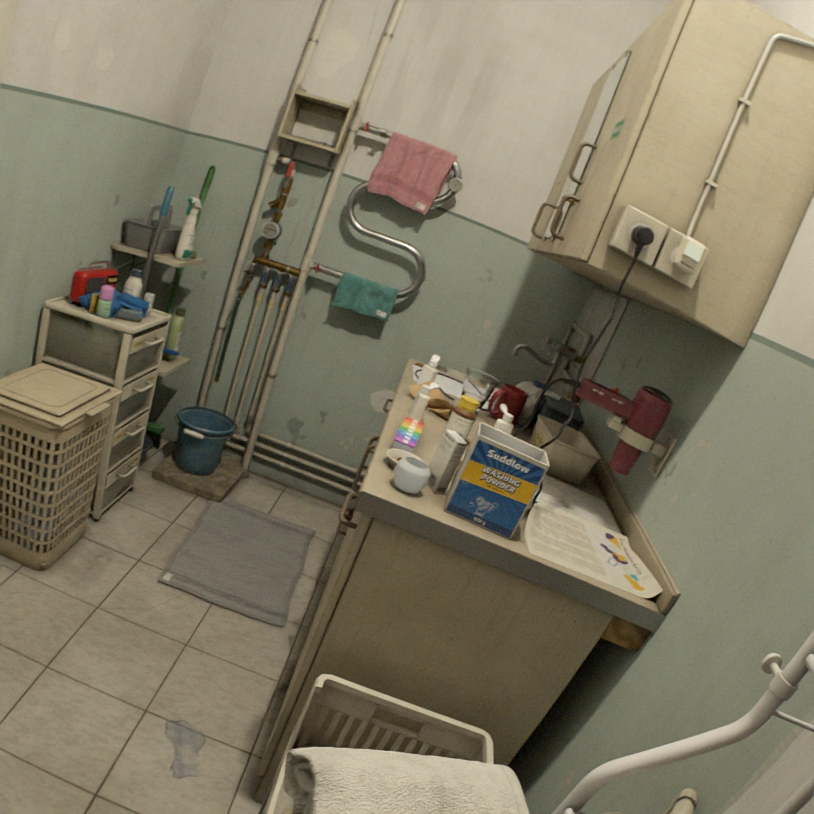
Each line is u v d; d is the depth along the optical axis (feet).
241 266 8.090
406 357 8.520
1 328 5.699
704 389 3.832
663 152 2.943
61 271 6.305
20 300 5.804
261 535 8.285
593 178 3.647
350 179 7.477
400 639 3.908
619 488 4.769
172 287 8.584
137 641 5.989
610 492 4.850
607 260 3.345
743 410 3.251
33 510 6.303
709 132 2.806
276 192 7.712
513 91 6.517
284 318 8.552
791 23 3.406
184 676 5.827
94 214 6.377
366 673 4.084
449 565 3.602
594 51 6.009
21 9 3.581
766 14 2.392
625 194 3.127
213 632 6.473
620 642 3.635
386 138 7.132
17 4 3.476
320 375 8.863
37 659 5.347
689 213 3.084
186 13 5.697
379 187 7.185
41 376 5.911
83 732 4.906
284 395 9.101
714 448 3.492
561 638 3.697
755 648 2.525
